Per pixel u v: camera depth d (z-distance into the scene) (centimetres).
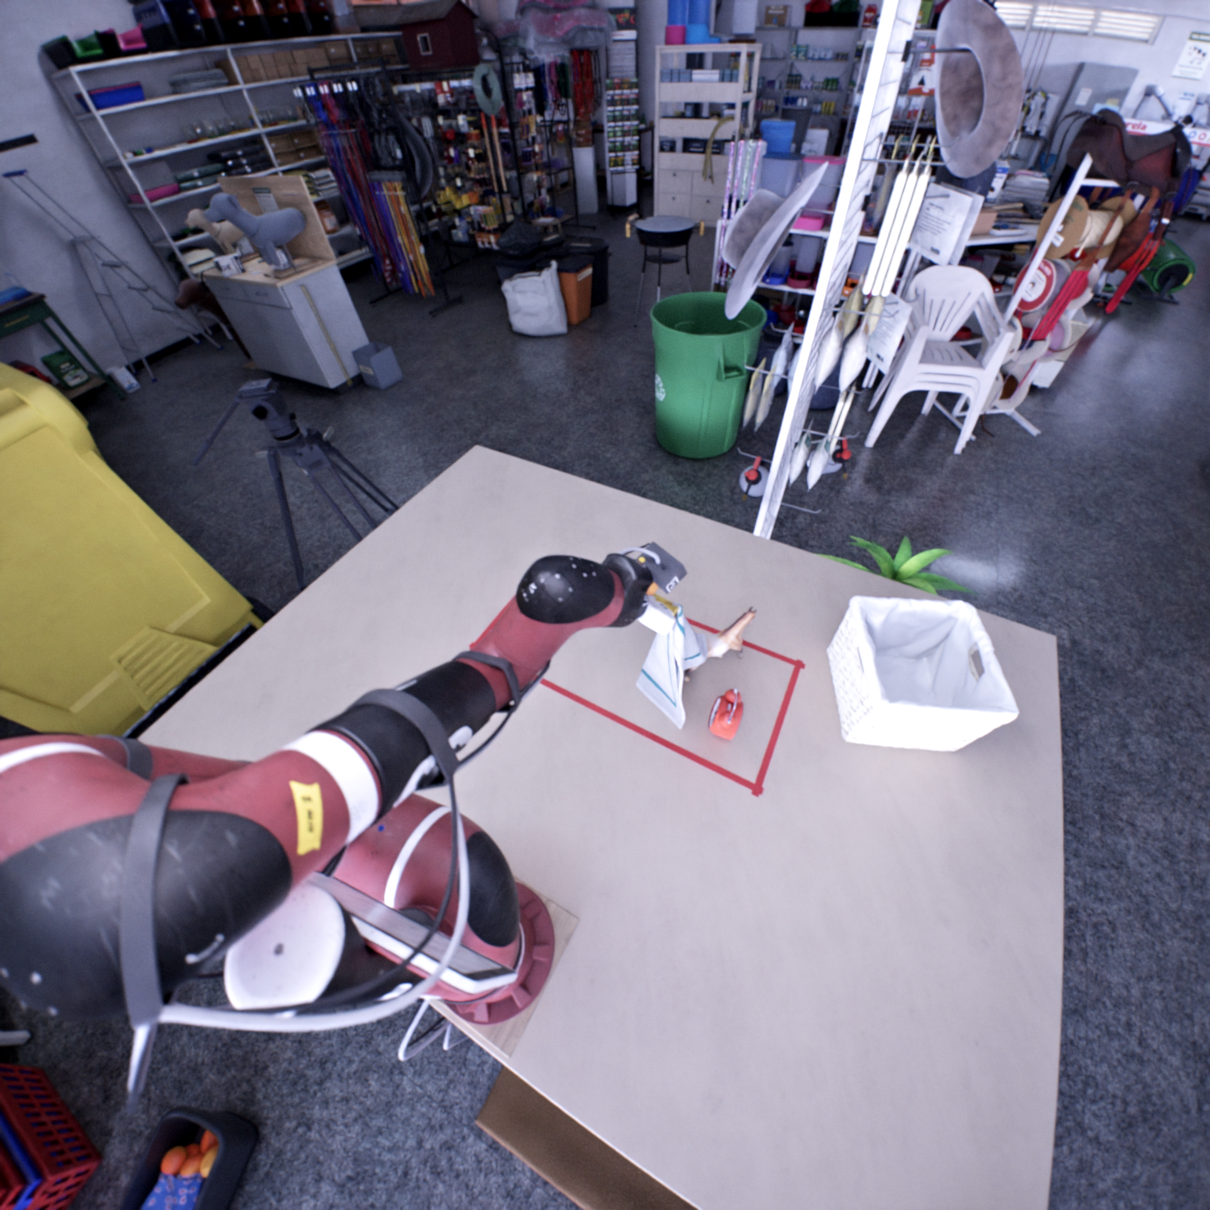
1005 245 333.4
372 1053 123.4
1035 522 246.3
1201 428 301.5
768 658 113.5
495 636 57.3
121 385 380.1
